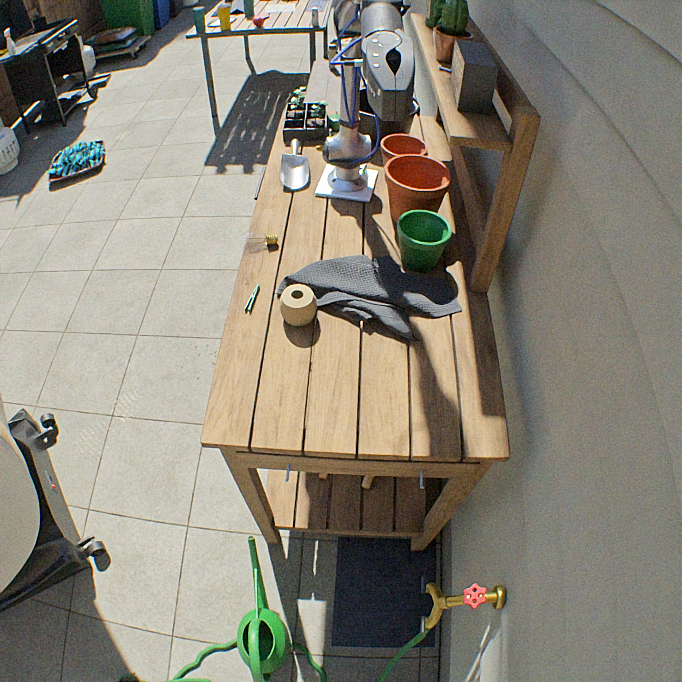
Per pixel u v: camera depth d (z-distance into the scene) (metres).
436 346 0.946
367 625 1.386
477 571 1.107
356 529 1.347
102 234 2.448
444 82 0.848
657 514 0.431
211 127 3.078
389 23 0.575
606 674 0.443
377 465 0.857
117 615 1.377
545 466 0.786
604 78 0.527
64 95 3.503
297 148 1.304
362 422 0.854
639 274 0.503
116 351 1.998
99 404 1.849
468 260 1.083
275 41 4.178
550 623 0.646
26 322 2.103
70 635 1.314
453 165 1.312
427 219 1.040
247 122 3.099
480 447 0.823
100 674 1.245
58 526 1.371
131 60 4.142
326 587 1.465
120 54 4.326
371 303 0.975
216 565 1.502
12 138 2.829
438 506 1.167
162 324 2.079
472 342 0.951
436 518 1.201
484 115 0.767
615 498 0.525
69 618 1.350
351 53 0.905
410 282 1.022
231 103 3.297
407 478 1.434
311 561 1.516
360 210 1.181
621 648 0.422
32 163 3.002
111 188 2.702
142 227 2.464
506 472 0.986
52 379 1.915
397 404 0.874
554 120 0.731
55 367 1.951
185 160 2.835
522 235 0.951
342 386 0.896
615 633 0.458
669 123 0.399
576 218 0.692
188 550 1.528
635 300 0.512
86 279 2.253
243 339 0.957
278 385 0.898
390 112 0.576
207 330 2.057
